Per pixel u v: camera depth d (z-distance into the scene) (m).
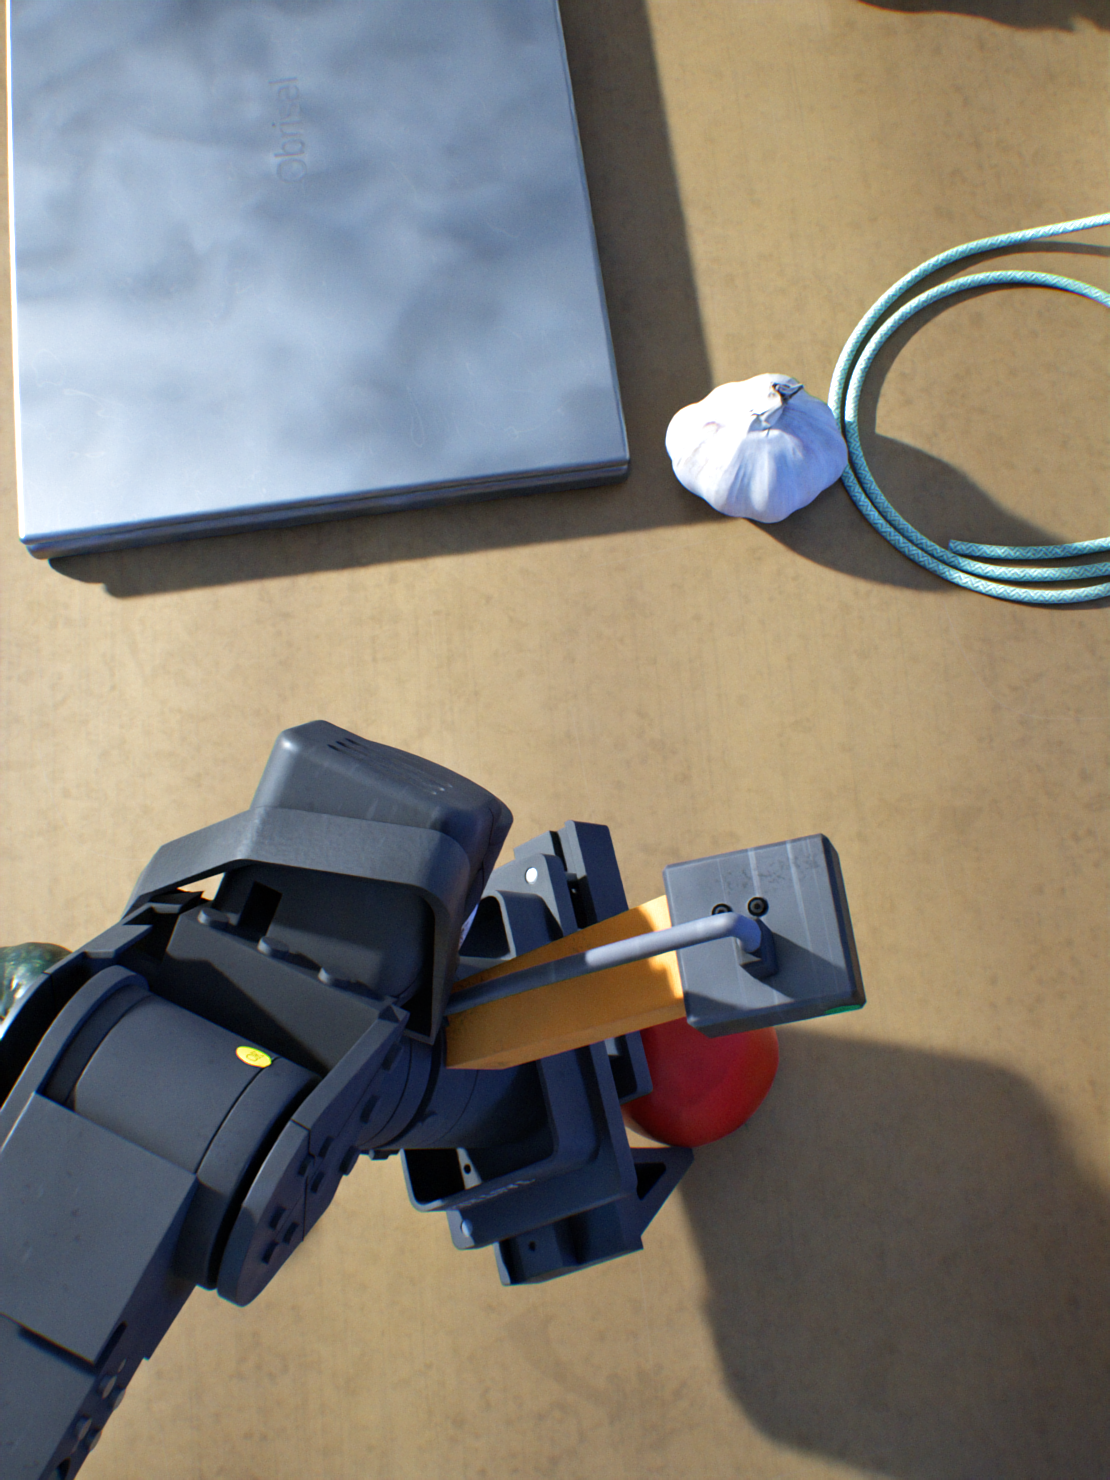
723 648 0.773
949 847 0.749
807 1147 0.719
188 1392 0.699
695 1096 0.666
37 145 0.819
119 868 0.754
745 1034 0.670
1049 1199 0.711
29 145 0.820
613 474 0.781
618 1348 0.700
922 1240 0.708
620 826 0.754
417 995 0.582
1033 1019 0.730
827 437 0.758
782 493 0.753
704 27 0.855
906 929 0.741
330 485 0.771
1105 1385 0.692
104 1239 0.467
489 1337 0.702
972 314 0.812
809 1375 0.696
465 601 0.781
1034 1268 0.704
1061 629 0.772
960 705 0.765
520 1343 0.702
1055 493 0.789
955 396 0.802
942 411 0.800
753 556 0.784
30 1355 0.466
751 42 0.852
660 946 0.507
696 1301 0.704
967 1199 0.712
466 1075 0.601
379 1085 0.540
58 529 0.769
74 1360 0.466
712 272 0.820
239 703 0.772
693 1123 0.671
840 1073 0.726
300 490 0.771
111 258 0.803
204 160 0.815
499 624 0.778
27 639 0.781
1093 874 0.745
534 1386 0.697
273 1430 0.695
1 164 0.845
